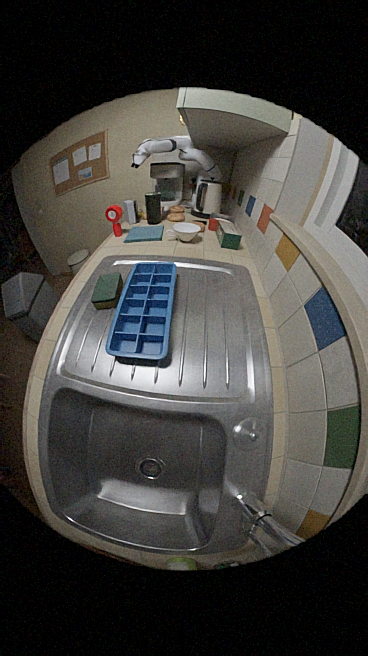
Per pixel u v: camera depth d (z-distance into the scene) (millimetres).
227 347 291
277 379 262
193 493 238
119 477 242
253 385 252
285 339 283
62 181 488
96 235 1159
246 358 285
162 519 154
